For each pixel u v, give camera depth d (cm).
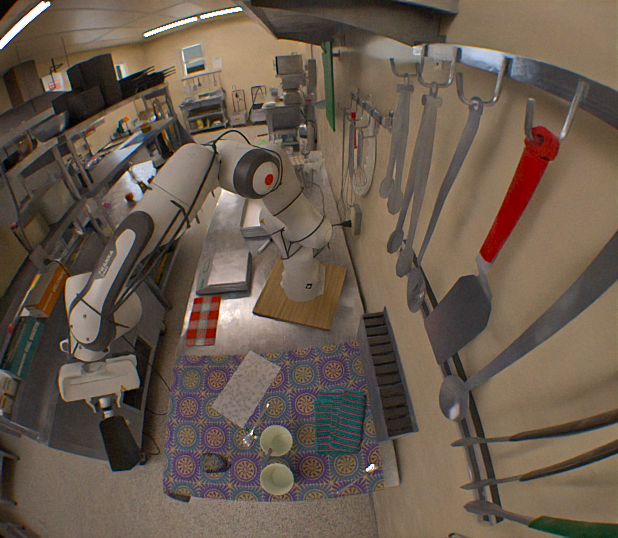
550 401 17.5
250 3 23.4
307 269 90.8
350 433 69.0
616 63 5.5
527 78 12.8
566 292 11.8
